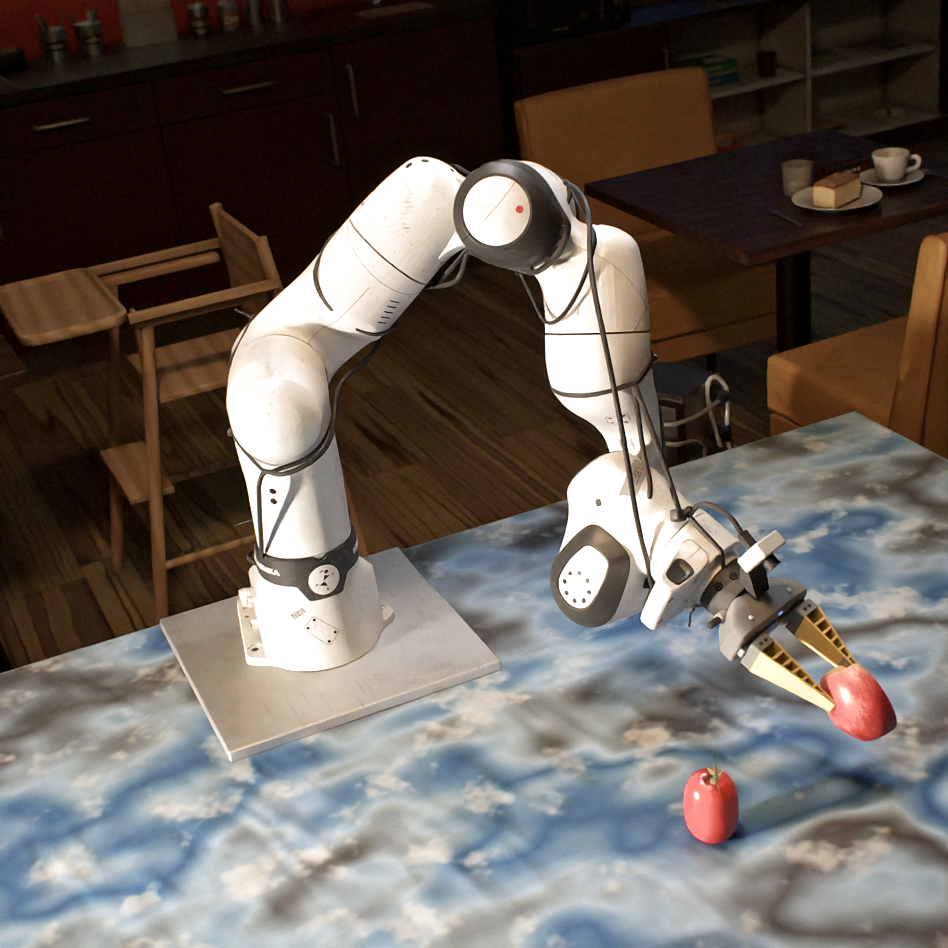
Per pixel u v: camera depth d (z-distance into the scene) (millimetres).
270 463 1627
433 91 5132
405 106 5107
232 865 1489
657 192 3482
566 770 1568
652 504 1541
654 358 1591
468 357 4728
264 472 1619
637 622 1811
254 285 3143
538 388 4444
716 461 2178
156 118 4767
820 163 3556
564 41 5461
